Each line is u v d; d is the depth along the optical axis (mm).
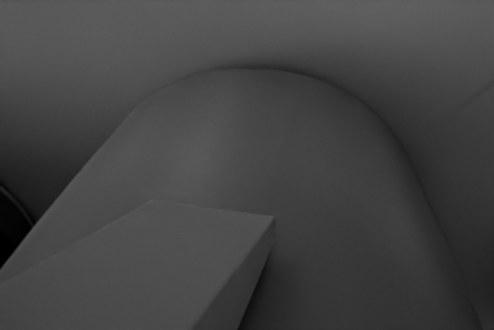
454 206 164
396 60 140
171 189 100
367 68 142
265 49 142
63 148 168
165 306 54
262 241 75
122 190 103
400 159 133
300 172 105
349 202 103
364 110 140
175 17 140
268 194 98
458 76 141
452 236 171
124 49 147
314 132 118
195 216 80
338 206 100
